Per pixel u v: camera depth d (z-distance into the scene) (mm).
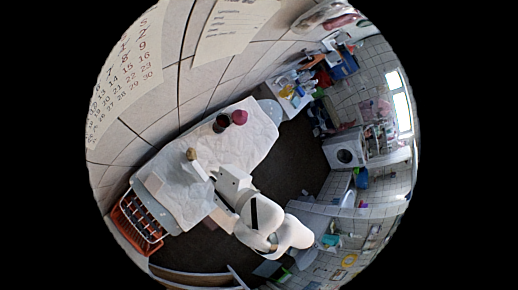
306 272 1337
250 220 252
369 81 1358
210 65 273
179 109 383
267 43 324
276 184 1782
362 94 1607
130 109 169
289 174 1927
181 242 1036
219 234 1282
